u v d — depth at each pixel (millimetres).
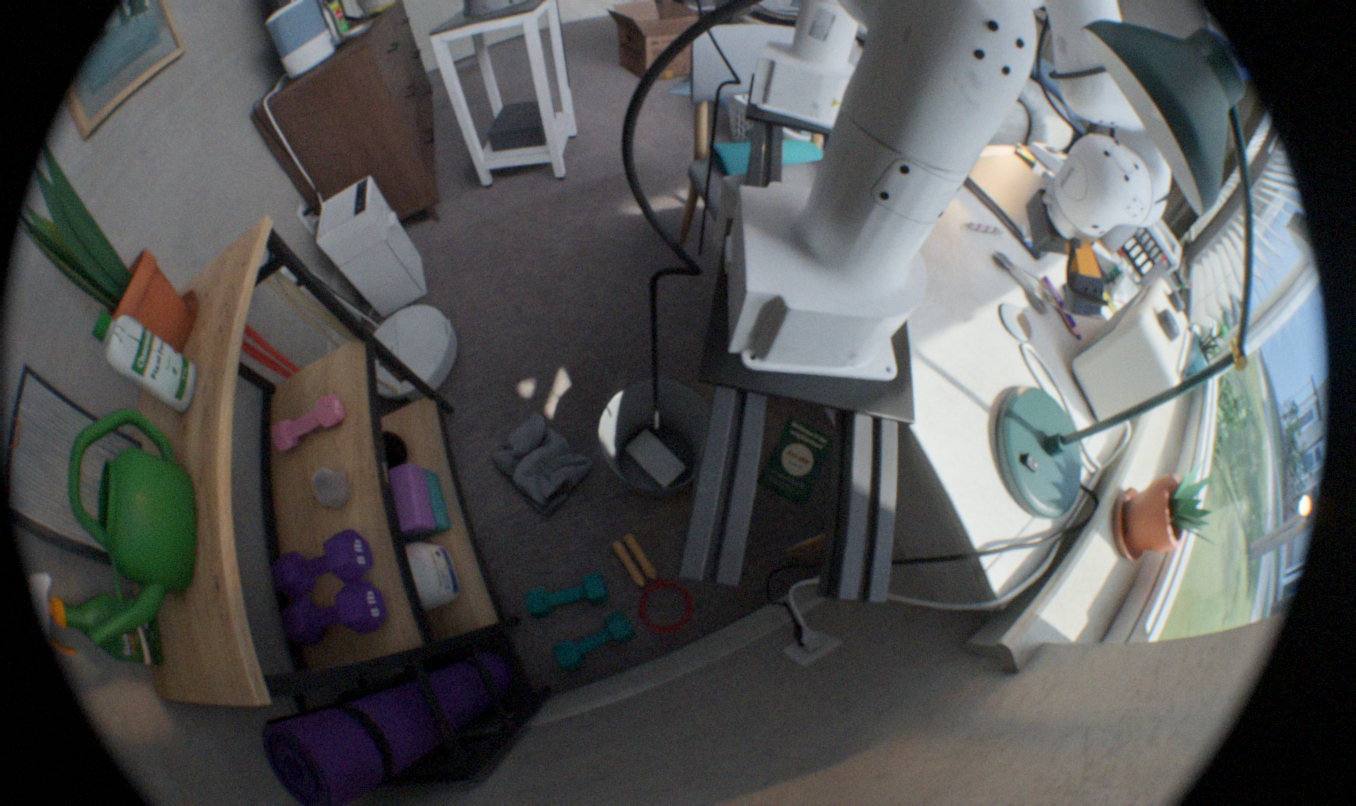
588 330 1227
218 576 187
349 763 213
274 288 507
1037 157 599
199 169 415
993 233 446
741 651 676
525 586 913
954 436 317
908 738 204
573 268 1334
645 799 271
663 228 262
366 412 639
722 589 919
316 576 470
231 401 276
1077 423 320
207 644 154
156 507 152
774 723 348
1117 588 196
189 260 418
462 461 1048
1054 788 60
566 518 991
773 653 585
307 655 435
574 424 1099
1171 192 116
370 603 461
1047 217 263
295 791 150
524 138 1393
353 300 1232
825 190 199
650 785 299
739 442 276
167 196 318
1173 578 135
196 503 212
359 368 679
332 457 599
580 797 301
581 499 1013
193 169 392
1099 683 101
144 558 119
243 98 540
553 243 1387
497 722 658
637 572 913
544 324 1237
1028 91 1032
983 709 177
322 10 559
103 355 177
